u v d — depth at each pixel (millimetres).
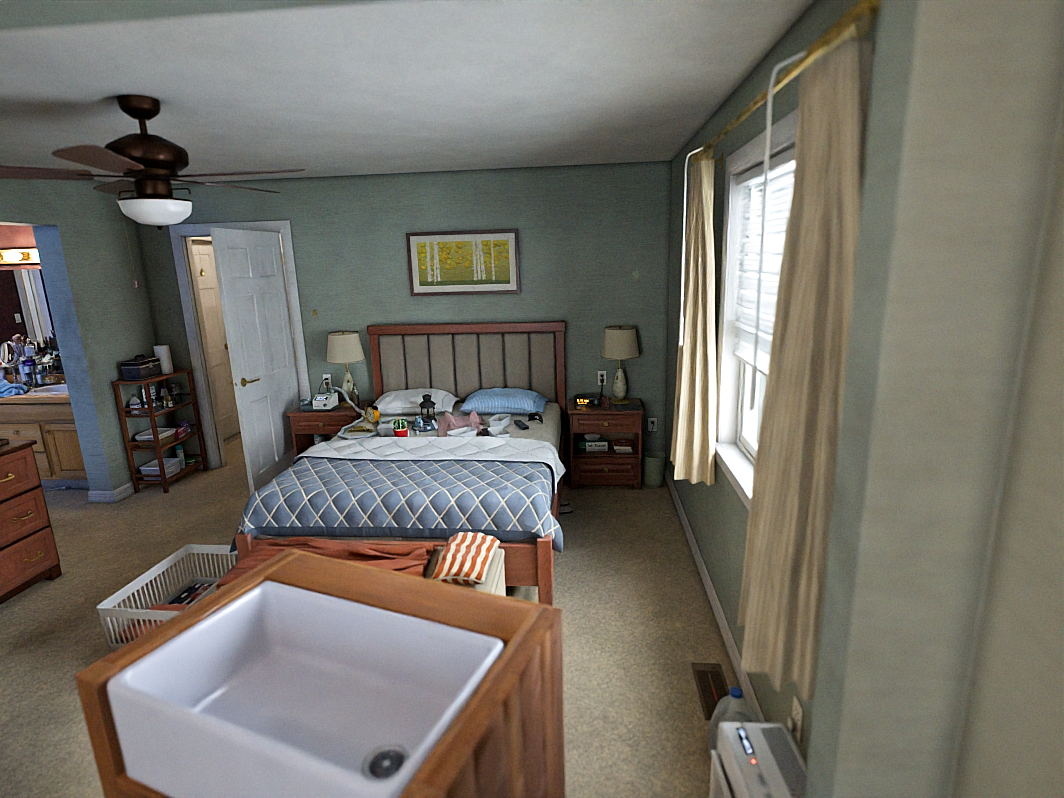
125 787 1371
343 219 4692
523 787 1371
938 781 1046
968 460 909
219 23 1663
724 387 2783
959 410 892
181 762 1263
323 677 1635
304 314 4905
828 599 1085
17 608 3186
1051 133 796
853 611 986
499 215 4575
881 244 880
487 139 3388
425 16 1660
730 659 2612
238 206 4744
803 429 1327
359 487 3006
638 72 2230
